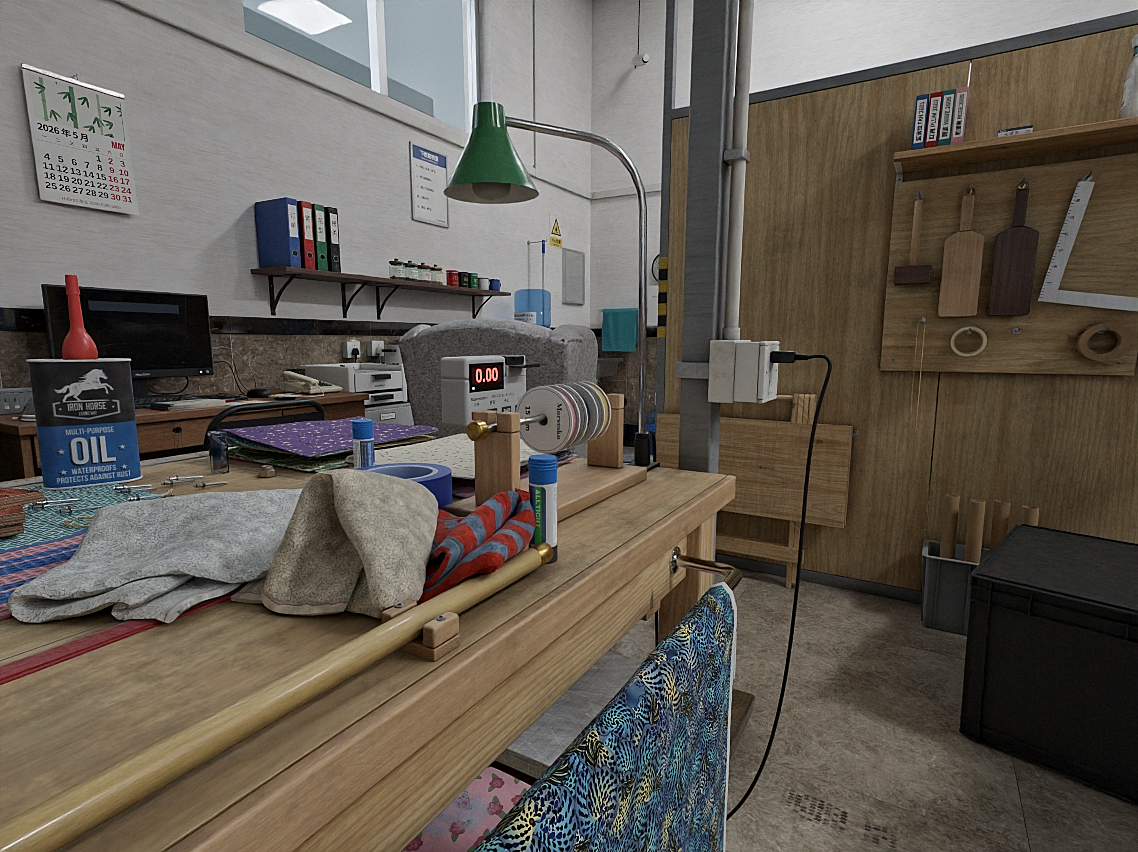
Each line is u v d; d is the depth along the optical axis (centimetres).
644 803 47.7
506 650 41.5
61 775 28.5
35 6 220.1
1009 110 204.7
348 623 42.9
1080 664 140.5
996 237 203.3
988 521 220.7
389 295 351.2
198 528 52.1
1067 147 194.6
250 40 284.0
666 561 78.0
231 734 28.3
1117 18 190.1
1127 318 193.6
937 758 149.6
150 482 84.4
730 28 85.5
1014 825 130.1
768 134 242.1
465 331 215.1
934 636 209.8
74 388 79.9
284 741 30.6
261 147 291.3
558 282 523.8
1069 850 124.4
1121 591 143.9
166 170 257.5
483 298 438.9
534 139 477.2
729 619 66.9
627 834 45.3
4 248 216.5
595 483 76.3
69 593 43.6
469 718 45.0
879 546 239.5
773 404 253.1
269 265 288.9
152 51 250.9
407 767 39.7
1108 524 204.5
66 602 44.6
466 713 44.6
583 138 85.0
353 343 336.4
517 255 470.4
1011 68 203.3
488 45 427.4
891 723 162.5
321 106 317.0
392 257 363.8
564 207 523.3
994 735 153.6
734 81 91.4
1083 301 194.9
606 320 557.0
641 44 520.4
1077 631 140.2
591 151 554.7
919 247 218.2
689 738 57.4
